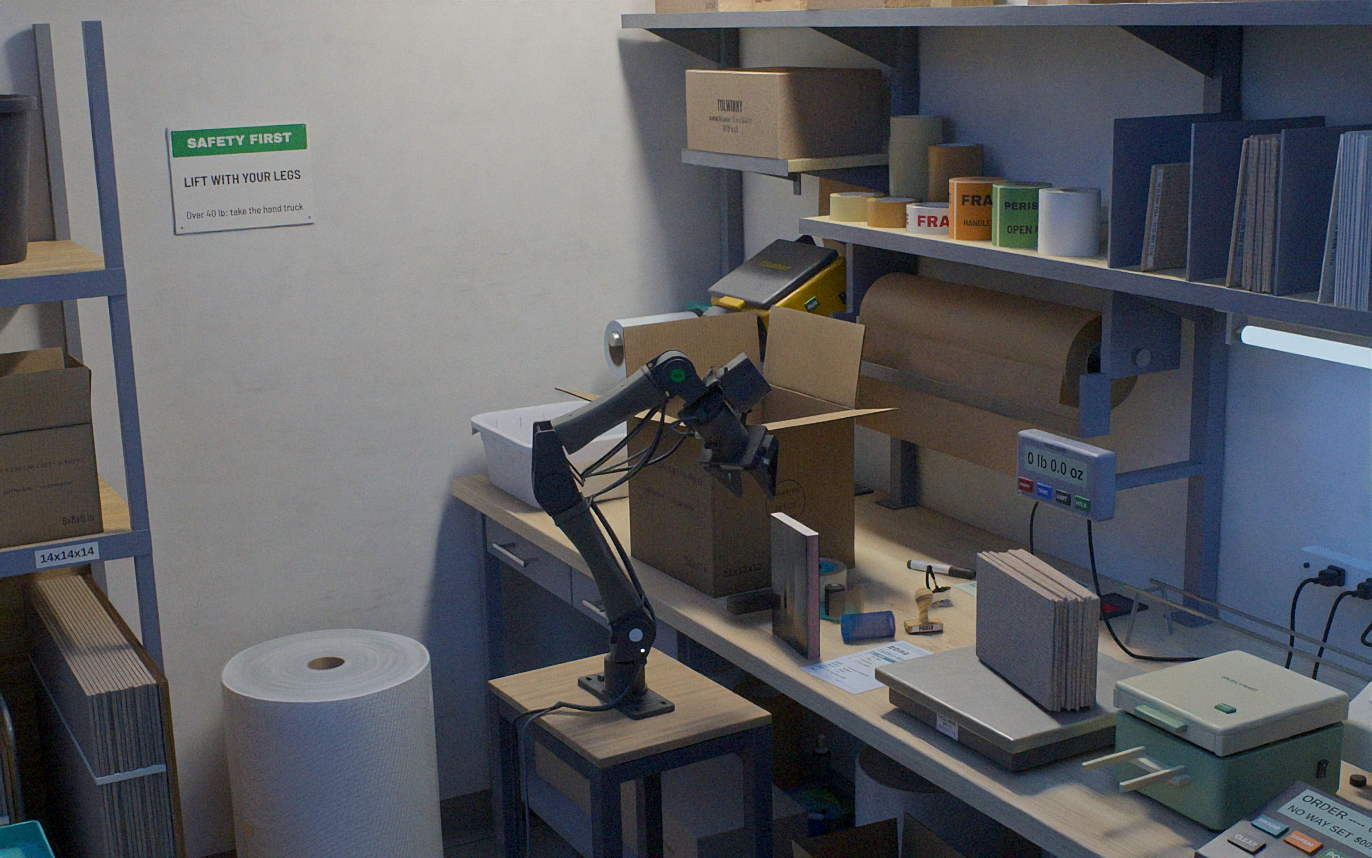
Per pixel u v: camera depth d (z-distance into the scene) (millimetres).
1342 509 2760
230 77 3701
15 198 3198
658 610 3221
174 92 3652
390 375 3999
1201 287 2565
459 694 4238
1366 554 2730
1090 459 2737
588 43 4071
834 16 3297
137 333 3712
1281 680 2350
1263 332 2620
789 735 4016
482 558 4093
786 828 3537
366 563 4060
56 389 3121
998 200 2998
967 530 3579
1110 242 2740
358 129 3853
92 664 3192
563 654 4353
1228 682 2349
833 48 3831
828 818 3806
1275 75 2761
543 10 4003
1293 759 2273
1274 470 2875
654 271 4268
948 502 3684
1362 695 2363
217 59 3681
